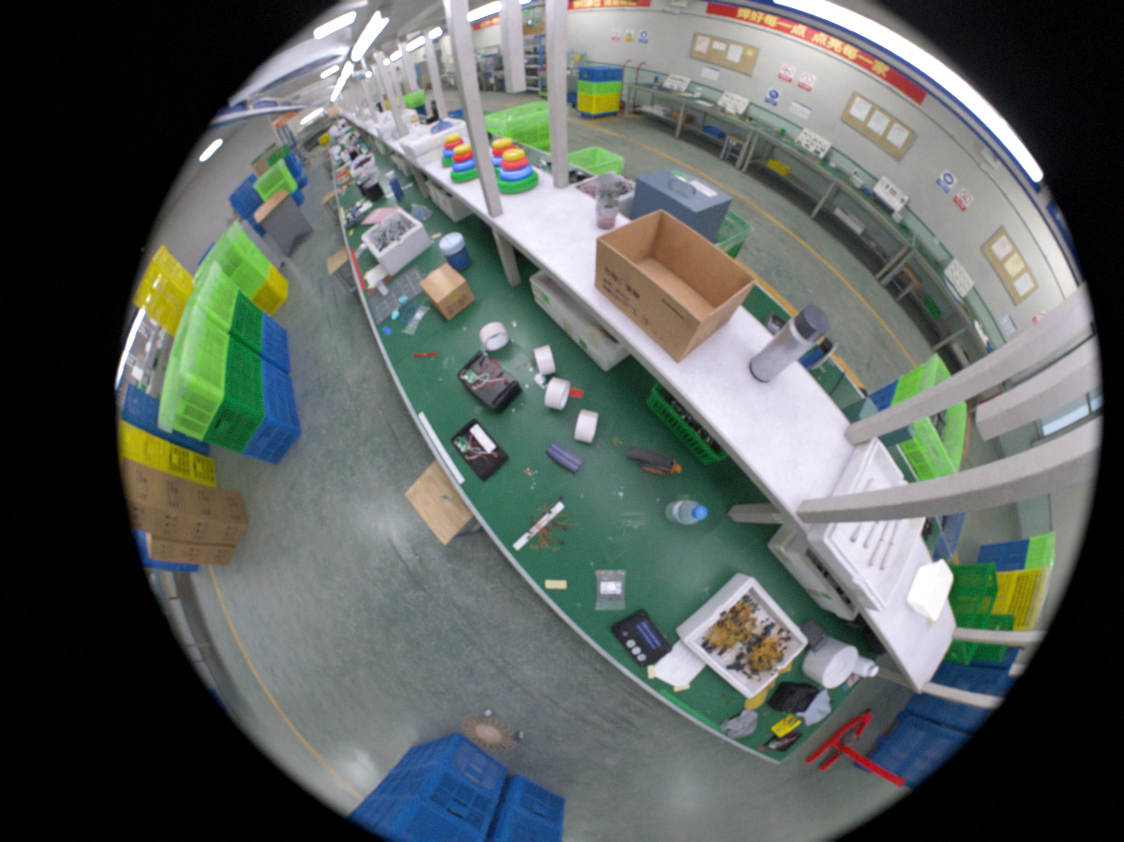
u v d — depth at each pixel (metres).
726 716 0.611
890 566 0.472
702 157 3.074
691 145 3.225
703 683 0.670
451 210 1.166
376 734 0.763
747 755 0.940
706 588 0.791
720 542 0.843
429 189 1.202
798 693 0.587
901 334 2.279
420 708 0.985
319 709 0.680
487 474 0.868
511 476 0.875
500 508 0.840
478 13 0.323
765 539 0.849
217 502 0.879
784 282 2.261
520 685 1.168
